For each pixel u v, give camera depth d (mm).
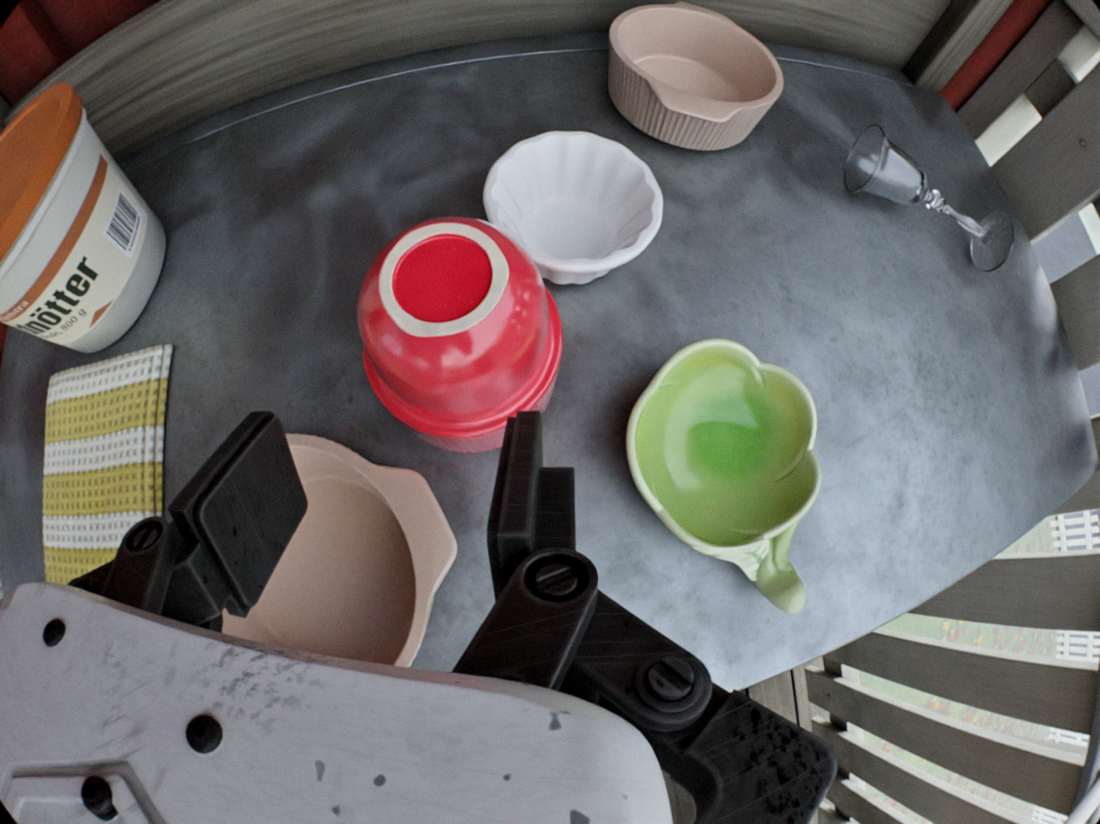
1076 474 245
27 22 94
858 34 291
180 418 215
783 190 269
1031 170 289
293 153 255
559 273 223
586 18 280
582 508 220
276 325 229
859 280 259
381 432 221
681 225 256
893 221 274
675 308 244
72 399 202
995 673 411
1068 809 196
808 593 216
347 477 204
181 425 214
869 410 240
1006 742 362
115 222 176
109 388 206
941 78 307
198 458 211
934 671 538
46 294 147
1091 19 112
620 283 245
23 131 113
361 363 228
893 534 226
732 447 224
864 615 215
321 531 201
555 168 232
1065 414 256
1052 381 261
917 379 247
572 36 291
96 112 197
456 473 219
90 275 170
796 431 212
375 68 275
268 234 241
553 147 222
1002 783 339
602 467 224
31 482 195
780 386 213
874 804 645
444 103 268
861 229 269
